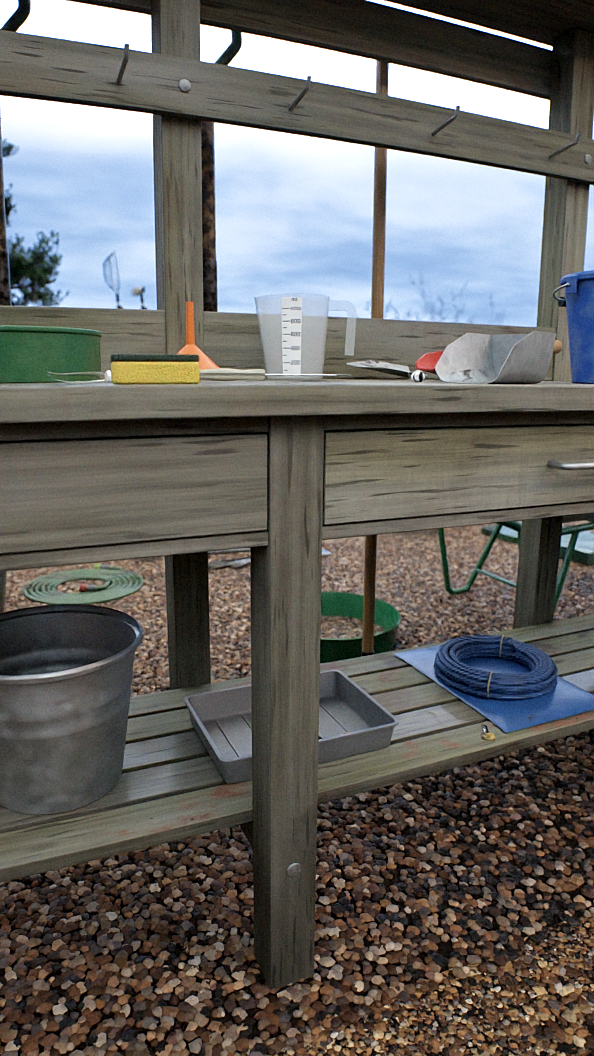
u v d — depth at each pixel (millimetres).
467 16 1380
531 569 1690
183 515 765
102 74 1054
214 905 1125
